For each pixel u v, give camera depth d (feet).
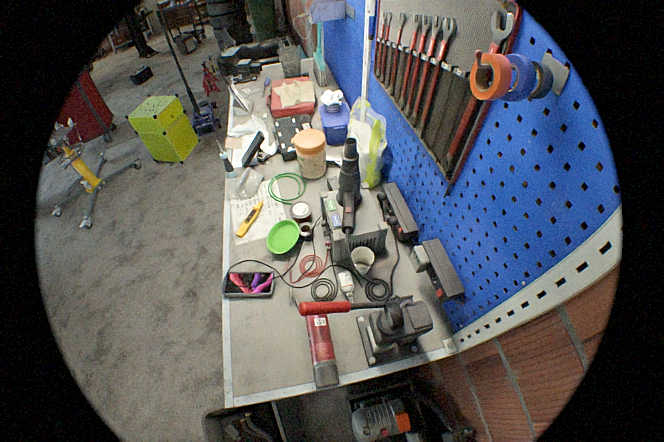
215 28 13.285
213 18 12.589
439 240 2.393
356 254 2.748
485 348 2.174
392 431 2.770
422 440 2.866
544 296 1.245
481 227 1.757
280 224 3.139
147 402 4.549
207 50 14.891
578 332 1.198
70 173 8.895
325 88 5.169
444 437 2.541
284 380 2.269
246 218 3.257
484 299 1.860
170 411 4.473
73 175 8.792
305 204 3.215
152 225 7.098
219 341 5.247
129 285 6.046
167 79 12.848
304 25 9.033
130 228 7.082
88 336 5.295
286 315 2.609
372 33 2.776
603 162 0.828
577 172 0.976
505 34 1.098
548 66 0.958
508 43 1.118
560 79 0.920
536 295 1.303
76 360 4.936
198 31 16.015
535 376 1.573
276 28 14.139
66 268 6.389
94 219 7.378
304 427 4.323
